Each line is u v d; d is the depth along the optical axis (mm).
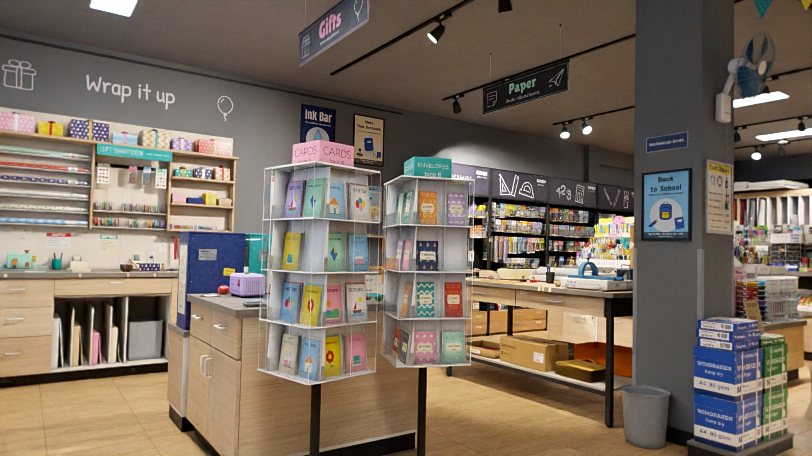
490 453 3138
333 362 2376
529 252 8087
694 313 3328
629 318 5827
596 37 4674
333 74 5777
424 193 2721
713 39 3431
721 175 3447
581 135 8538
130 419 3587
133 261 5147
